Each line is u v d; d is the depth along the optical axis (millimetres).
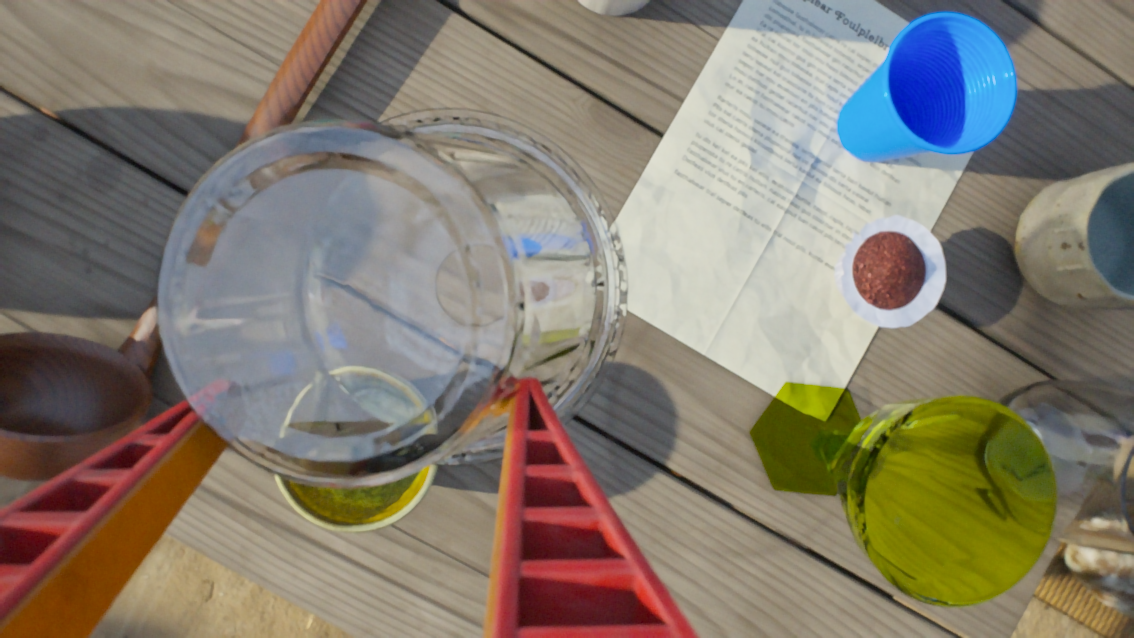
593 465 435
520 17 431
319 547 421
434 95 427
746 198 442
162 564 986
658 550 438
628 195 437
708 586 441
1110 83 465
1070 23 463
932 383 454
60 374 395
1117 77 470
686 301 439
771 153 443
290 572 419
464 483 428
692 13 440
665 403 439
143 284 412
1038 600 1092
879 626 451
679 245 438
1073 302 426
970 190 456
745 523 443
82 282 409
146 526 114
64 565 94
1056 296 430
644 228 437
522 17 431
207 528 415
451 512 428
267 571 418
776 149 444
